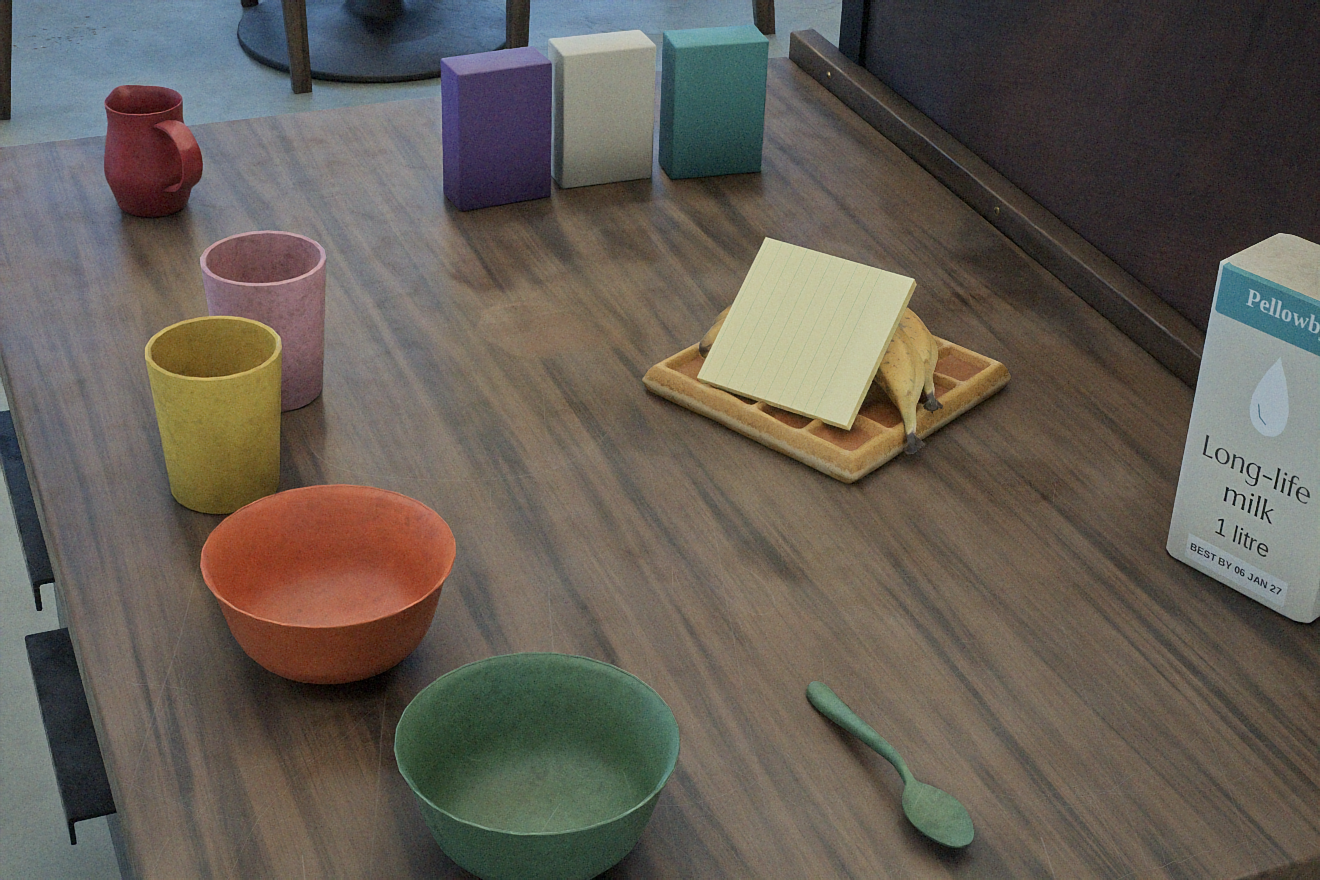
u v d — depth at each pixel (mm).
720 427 1265
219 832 944
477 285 1415
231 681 1038
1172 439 1270
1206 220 1327
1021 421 1282
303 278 1220
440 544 1055
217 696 1027
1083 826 966
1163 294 1385
